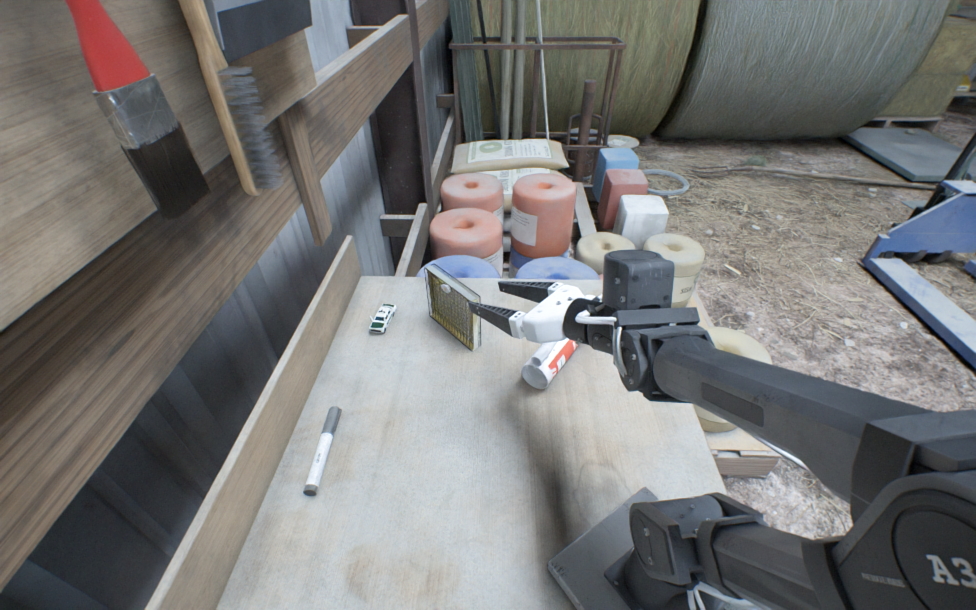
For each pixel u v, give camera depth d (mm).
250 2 452
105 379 380
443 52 3772
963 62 3740
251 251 597
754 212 2966
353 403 702
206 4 395
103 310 377
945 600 151
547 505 574
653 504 408
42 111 291
